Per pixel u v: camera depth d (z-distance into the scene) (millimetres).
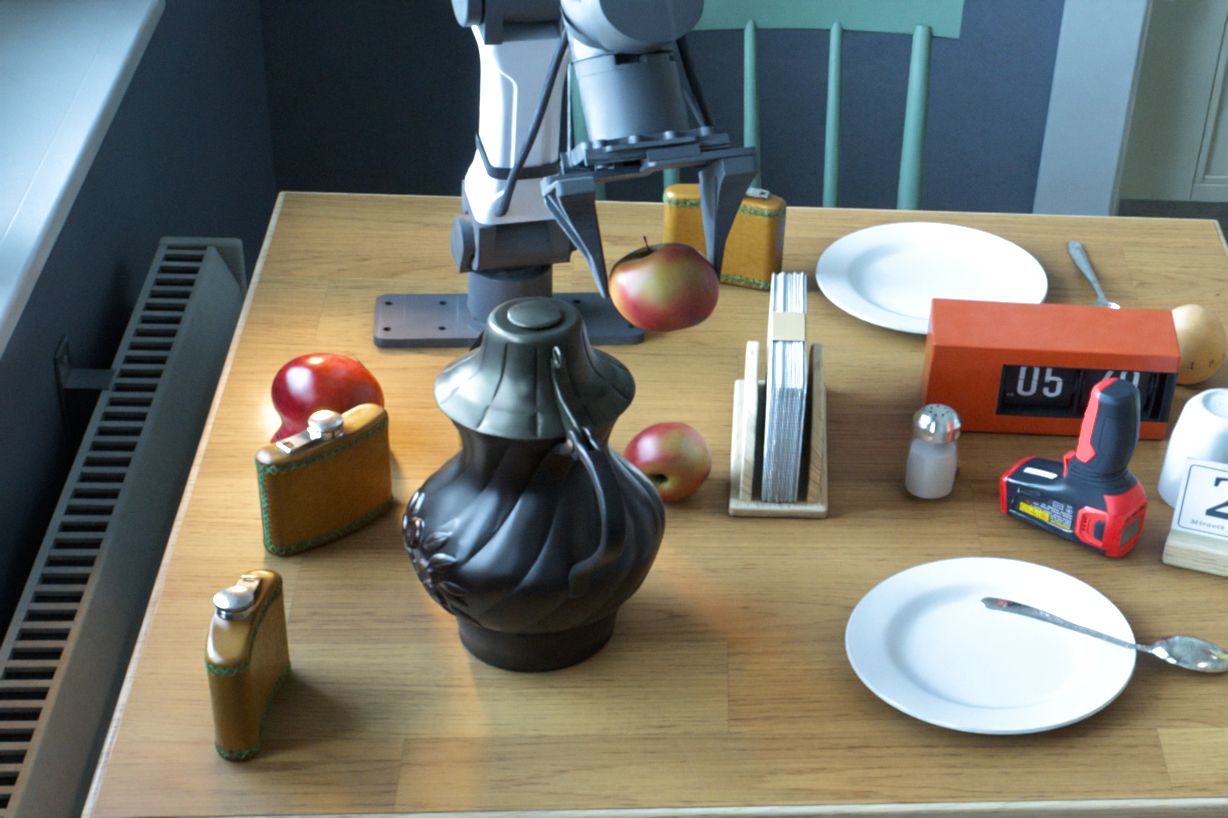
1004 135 3054
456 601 1443
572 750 1452
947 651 1568
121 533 1768
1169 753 1517
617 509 1336
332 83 2867
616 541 1346
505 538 1420
